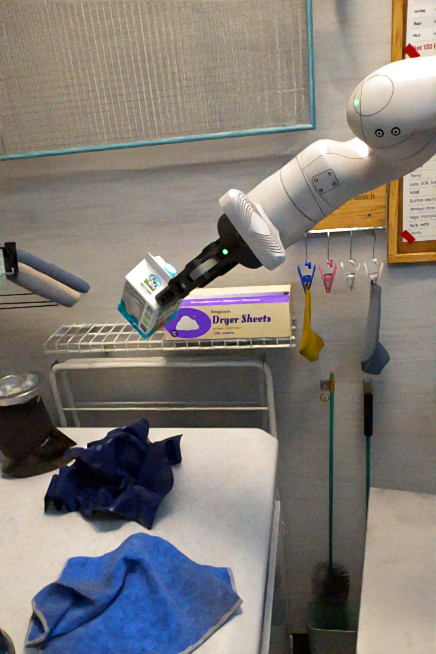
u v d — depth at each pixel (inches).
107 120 40.31
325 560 54.84
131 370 49.15
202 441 39.18
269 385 44.37
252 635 25.84
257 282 43.68
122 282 45.63
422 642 26.44
